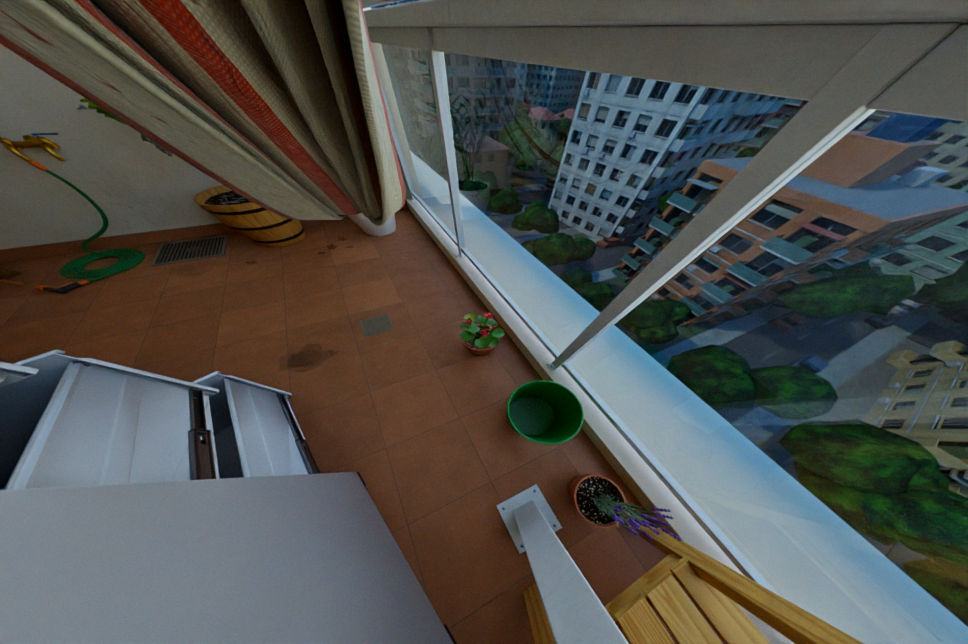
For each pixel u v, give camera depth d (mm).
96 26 77
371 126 140
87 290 1248
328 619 371
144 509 319
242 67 109
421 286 1394
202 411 563
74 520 268
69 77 121
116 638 228
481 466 814
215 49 97
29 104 976
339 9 112
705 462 856
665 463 766
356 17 82
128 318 1145
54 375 436
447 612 602
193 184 1373
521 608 612
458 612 603
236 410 656
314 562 429
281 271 1421
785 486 819
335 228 1763
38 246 1350
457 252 1479
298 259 1503
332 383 982
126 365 989
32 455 308
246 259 1478
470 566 657
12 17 84
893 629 620
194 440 481
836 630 315
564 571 389
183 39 90
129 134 1136
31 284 1257
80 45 81
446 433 877
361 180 230
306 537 457
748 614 564
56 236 1343
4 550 223
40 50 103
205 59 98
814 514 771
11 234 1271
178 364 1003
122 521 295
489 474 800
